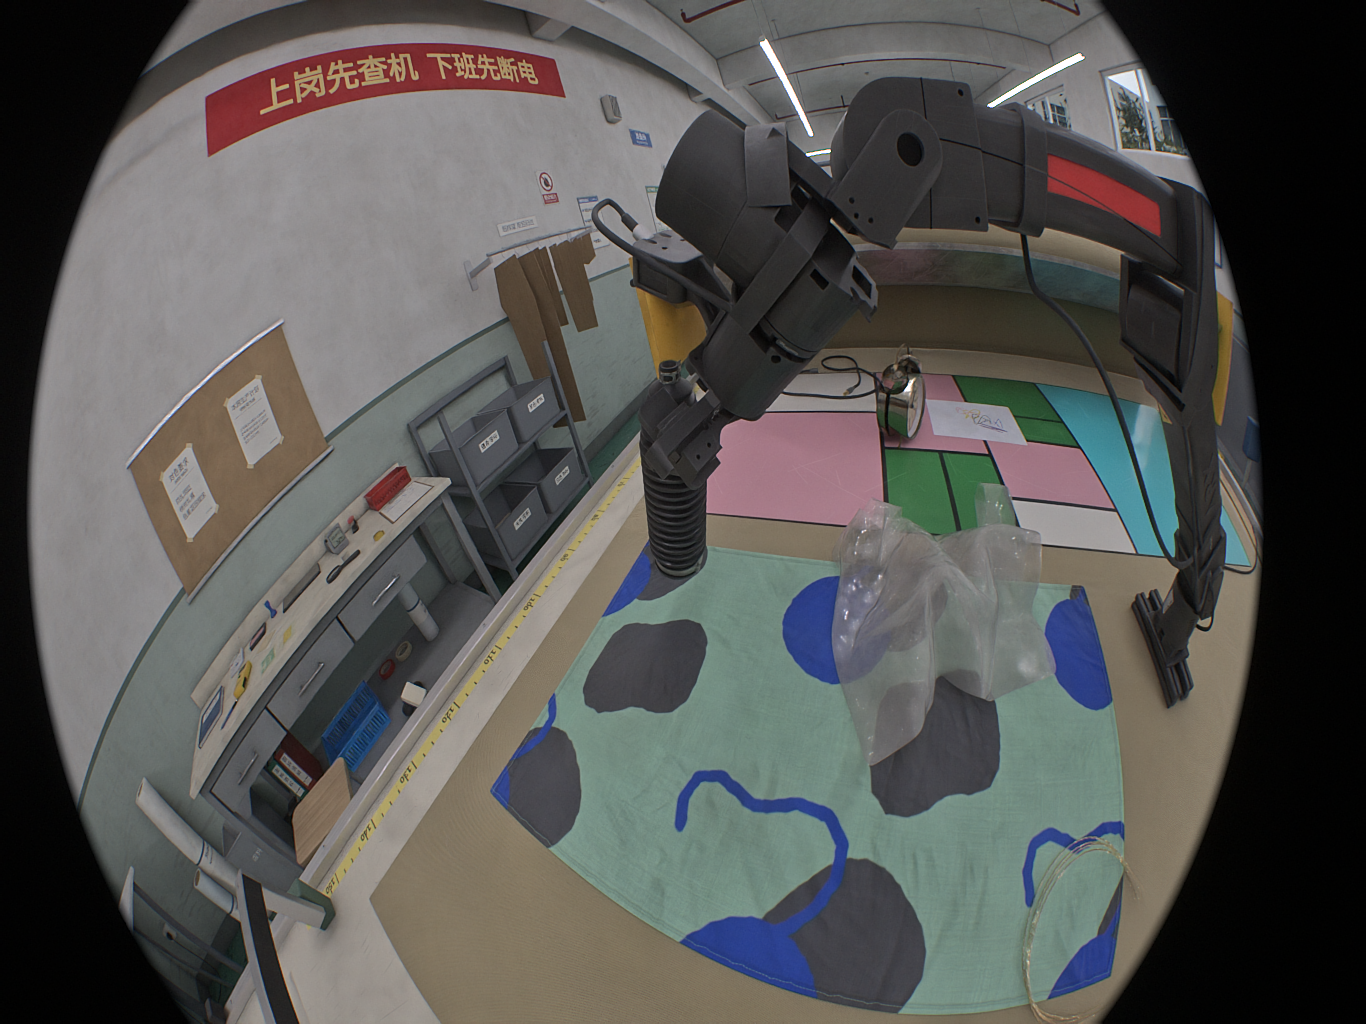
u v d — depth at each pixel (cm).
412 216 157.7
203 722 61.0
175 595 65.9
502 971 19.5
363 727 118.4
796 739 30.0
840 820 23.2
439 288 182.2
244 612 99.7
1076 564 25.3
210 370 78.1
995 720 21.7
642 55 269.5
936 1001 8.9
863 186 10.9
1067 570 25.8
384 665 157.7
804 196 14.6
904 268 58.9
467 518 209.7
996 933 9.7
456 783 35.7
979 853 15.2
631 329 350.9
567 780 33.7
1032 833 13.0
